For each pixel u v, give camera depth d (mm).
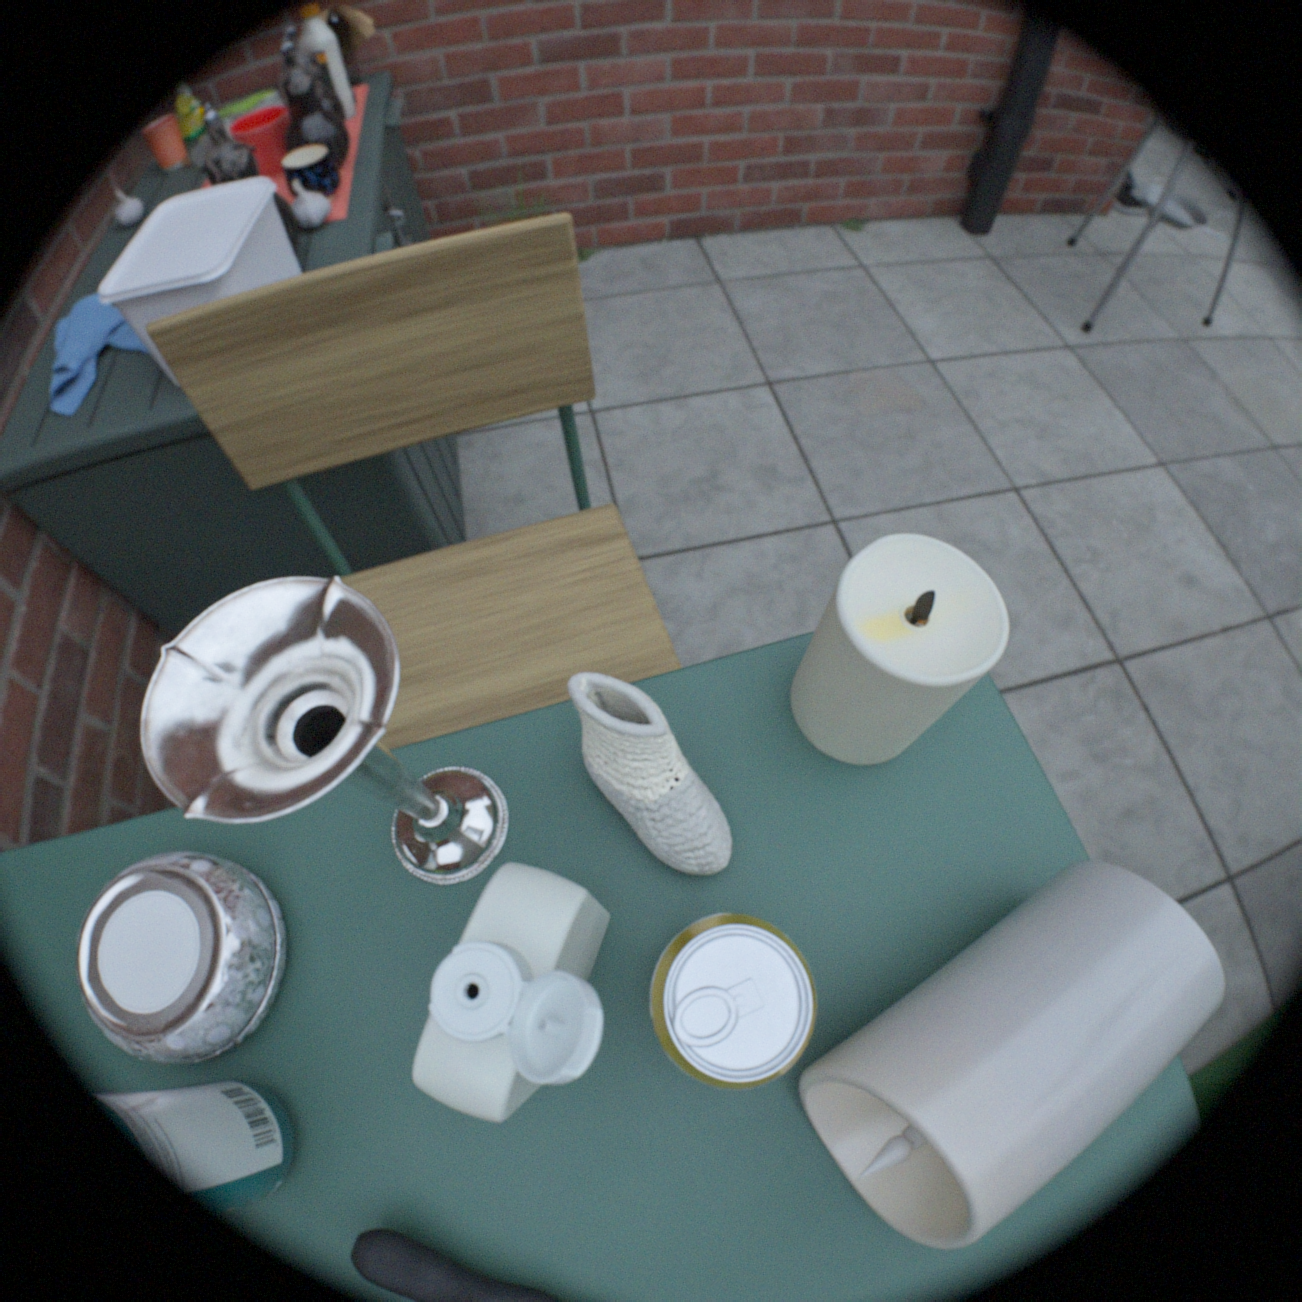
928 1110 222
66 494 753
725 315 1721
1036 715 1163
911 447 1483
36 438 699
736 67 1501
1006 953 268
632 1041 316
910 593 312
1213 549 1351
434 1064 197
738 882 354
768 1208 278
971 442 1494
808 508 1396
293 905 346
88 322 781
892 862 358
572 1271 263
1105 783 1097
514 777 383
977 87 1625
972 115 1704
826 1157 288
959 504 1402
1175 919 249
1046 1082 221
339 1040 313
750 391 1575
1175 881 1009
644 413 1538
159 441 725
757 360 1633
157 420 705
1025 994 246
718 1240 271
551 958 212
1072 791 1092
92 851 356
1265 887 993
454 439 1403
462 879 352
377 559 1038
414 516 973
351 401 609
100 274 885
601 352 1646
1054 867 354
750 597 1287
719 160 1717
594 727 323
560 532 806
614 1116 299
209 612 205
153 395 724
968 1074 228
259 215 678
